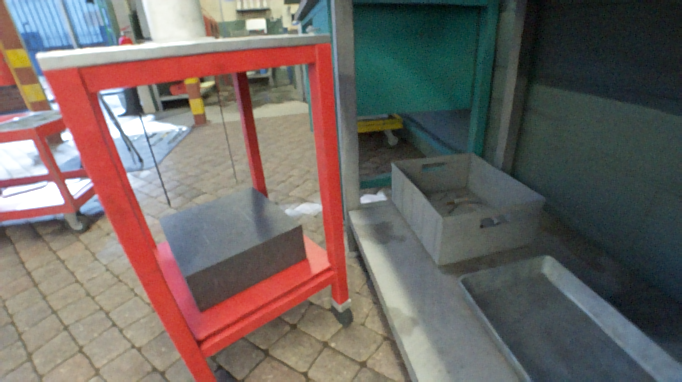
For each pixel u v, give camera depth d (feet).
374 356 2.383
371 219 3.165
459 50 3.720
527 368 1.627
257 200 2.637
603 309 1.831
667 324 1.801
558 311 1.972
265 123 9.387
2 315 2.703
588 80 2.549
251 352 2.425
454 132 5.079
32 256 3.581
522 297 2.112
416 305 2.121
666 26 1.878
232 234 2.177
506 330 1.872
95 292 3.019
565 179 2.969
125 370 2.239
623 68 2.220
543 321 1.909
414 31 3.488
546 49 2.935
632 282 2.161
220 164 6.399
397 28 3.428
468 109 4.554
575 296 2.034
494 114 3.960
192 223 2.320
